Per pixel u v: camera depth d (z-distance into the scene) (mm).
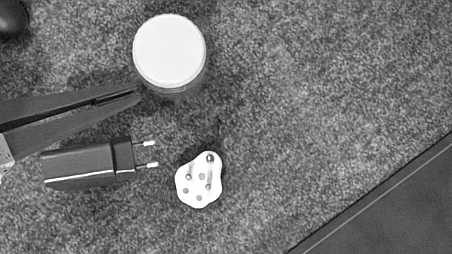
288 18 864
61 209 841
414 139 850
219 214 841
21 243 838
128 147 776
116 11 864
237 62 859
